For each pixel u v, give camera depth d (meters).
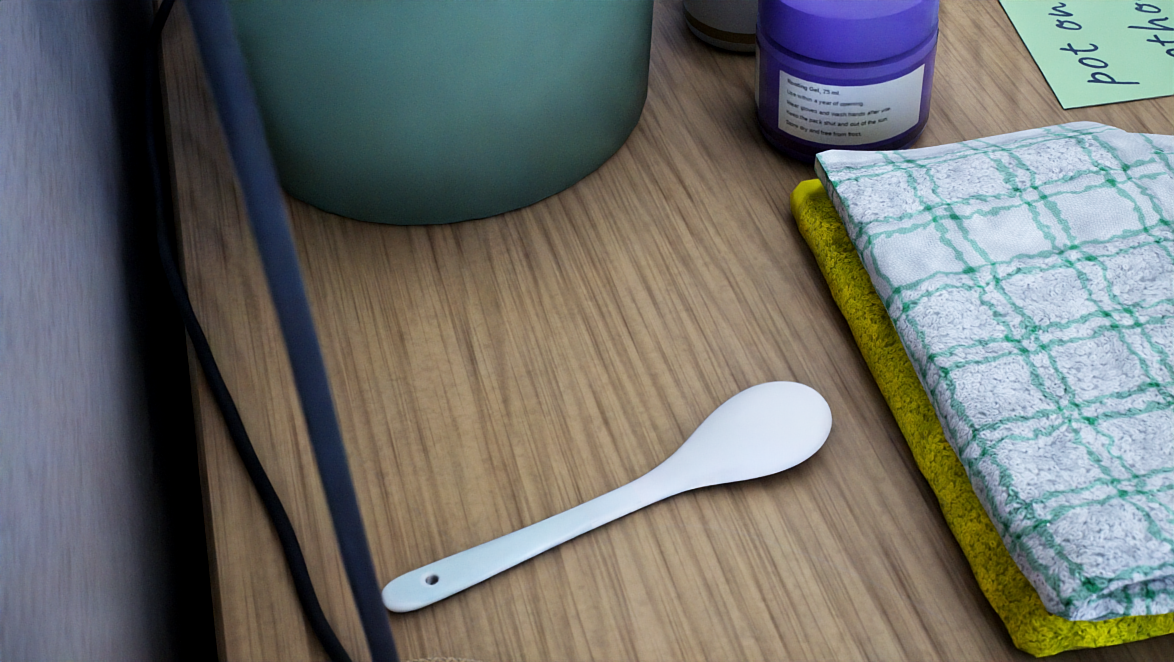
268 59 0.475
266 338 0.483
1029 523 0.369
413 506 0.428
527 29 0.465
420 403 0.457
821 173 0.484
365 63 0.462
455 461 0.440
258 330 0.486
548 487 0.430
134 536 0.431
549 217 0.517
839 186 0.472
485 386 0.461
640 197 0.521
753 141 0.539
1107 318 0.418
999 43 0.573
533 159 0.506
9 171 0.378
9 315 0.343
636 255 0.499
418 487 0.433
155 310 0.581
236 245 0.517
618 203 0.520
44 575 0.320
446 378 0.464
